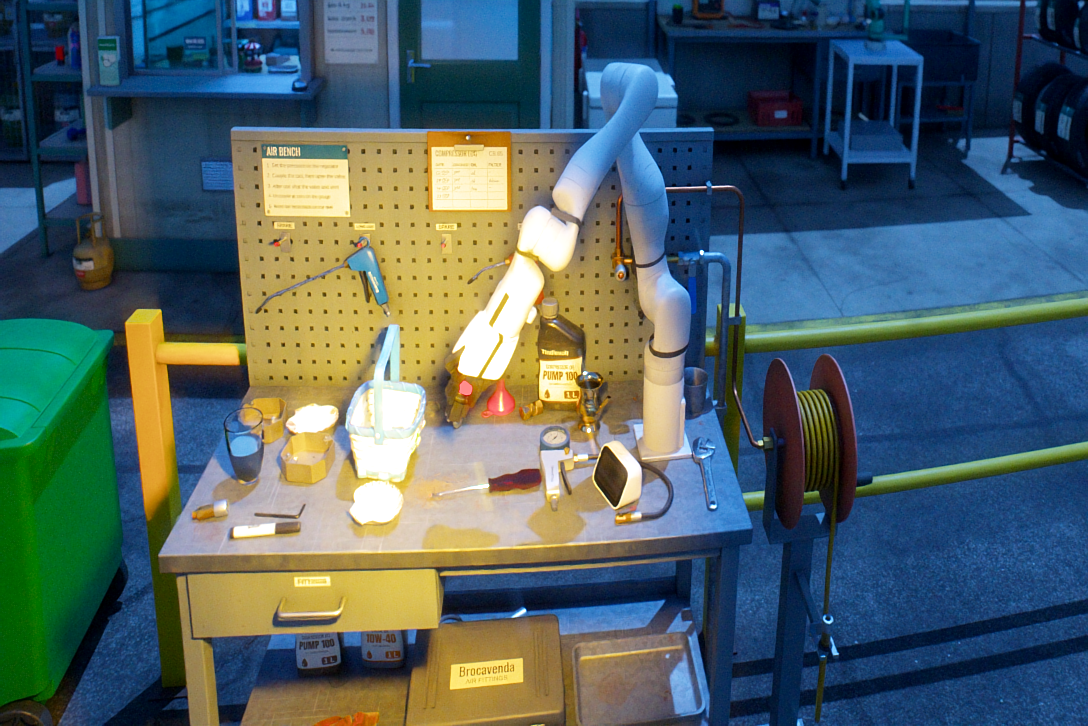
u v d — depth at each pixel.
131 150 4.130
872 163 6.508
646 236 1.674
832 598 2.456
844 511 1.729
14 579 1.763
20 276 4.019
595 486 1.637
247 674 2.085
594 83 4.857
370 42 4.271
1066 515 2.776
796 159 6.564
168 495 1.962
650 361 1.723
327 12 4.216
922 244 5.056
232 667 2.100
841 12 7.075
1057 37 6.134
